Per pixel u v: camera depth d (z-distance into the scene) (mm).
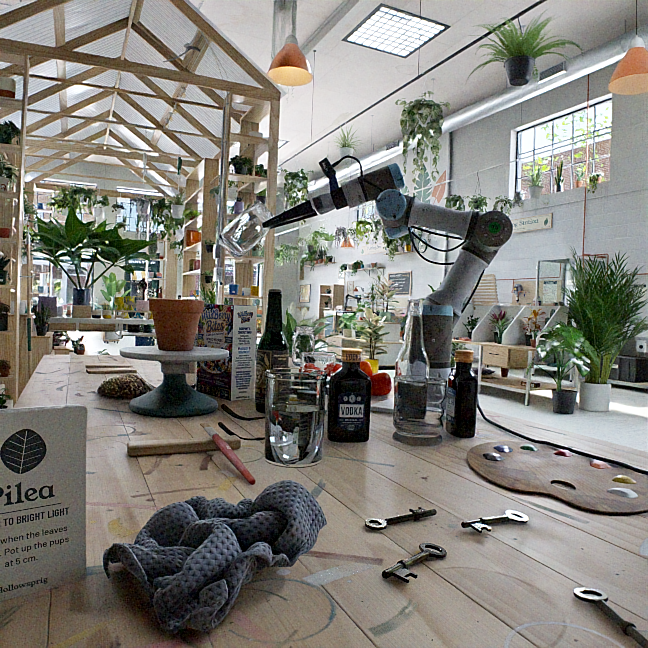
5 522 333
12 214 5676
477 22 7717
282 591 369
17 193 3830
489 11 7401
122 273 17191
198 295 7177
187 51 4740
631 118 7817
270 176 4653
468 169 11231
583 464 705
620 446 827
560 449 784
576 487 607
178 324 959
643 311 7637
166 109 6335
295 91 10623
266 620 332
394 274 13770
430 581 390
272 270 4704
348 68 9490
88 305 6052
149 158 6798
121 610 334
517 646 312
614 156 8089
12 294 6226
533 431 922
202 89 5261
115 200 16983
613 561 427
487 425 962
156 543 374
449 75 9576
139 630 314
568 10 7225
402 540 461
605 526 501
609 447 819
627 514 531
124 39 5312
